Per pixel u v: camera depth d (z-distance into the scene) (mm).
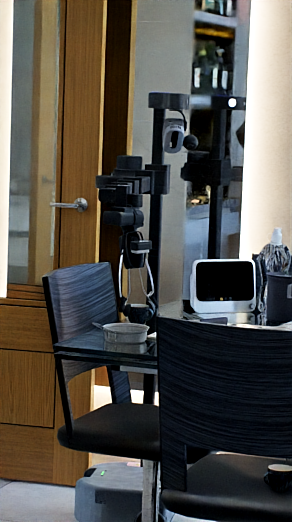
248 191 4905
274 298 4112
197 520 4688
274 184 4869
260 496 3320
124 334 3659
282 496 3328
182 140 4459
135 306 4014
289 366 3132
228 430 3223
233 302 4282
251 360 3150
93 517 4479
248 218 4914
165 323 3233
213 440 3249
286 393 3153
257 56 4850
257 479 3468
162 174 4583
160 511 4428
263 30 4834
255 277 4669
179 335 3217
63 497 4899
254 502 3269
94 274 4233
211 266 4252
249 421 3197
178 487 3342
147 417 4096
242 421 3203
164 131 4456
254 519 3252
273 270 4276
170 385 3273
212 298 4251
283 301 4100
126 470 4669
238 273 4286
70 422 3885
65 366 3957
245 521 3263
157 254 4637
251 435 3206
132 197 3947
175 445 3313
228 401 3201
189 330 3197
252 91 4868
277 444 3195
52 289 3938
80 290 4161
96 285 4235
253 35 4849
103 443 3854
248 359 3151
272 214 4882
